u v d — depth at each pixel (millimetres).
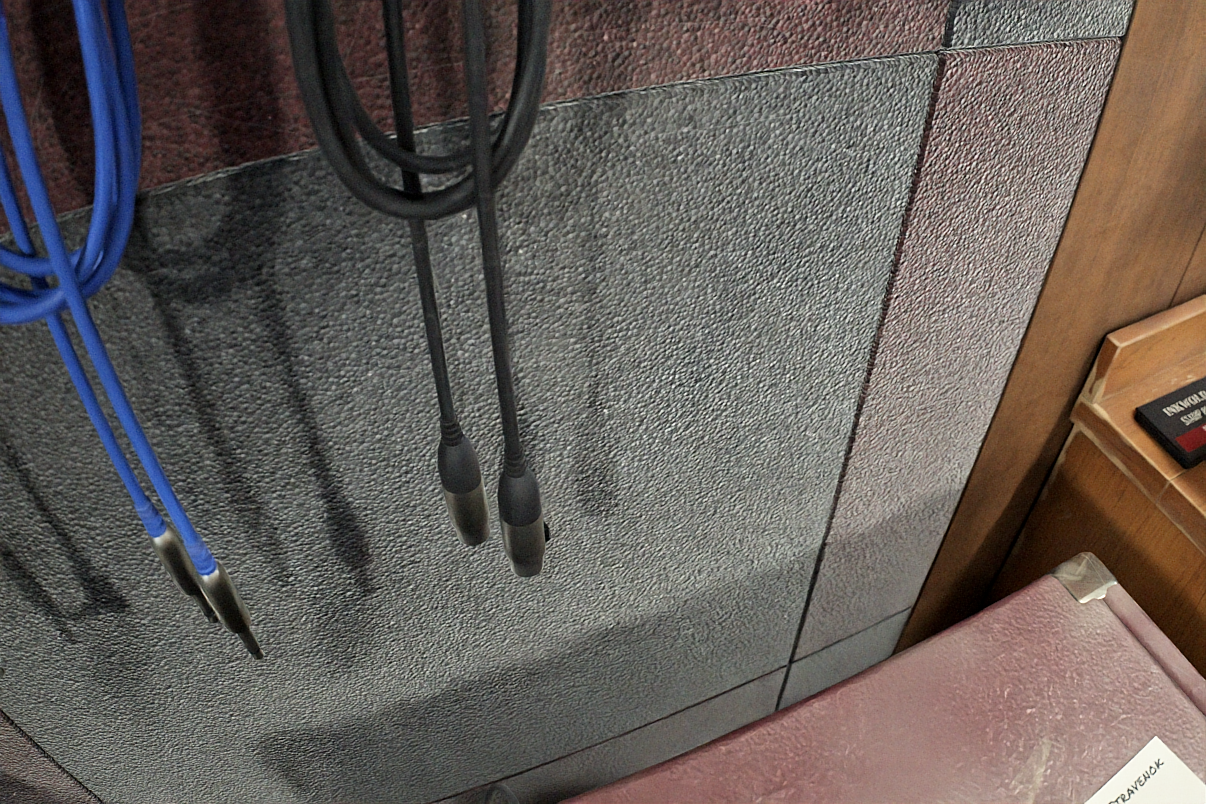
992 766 332
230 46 270
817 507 655
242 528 400
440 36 309
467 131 339
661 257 430
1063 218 581
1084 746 339
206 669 446
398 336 382
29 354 288
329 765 568
